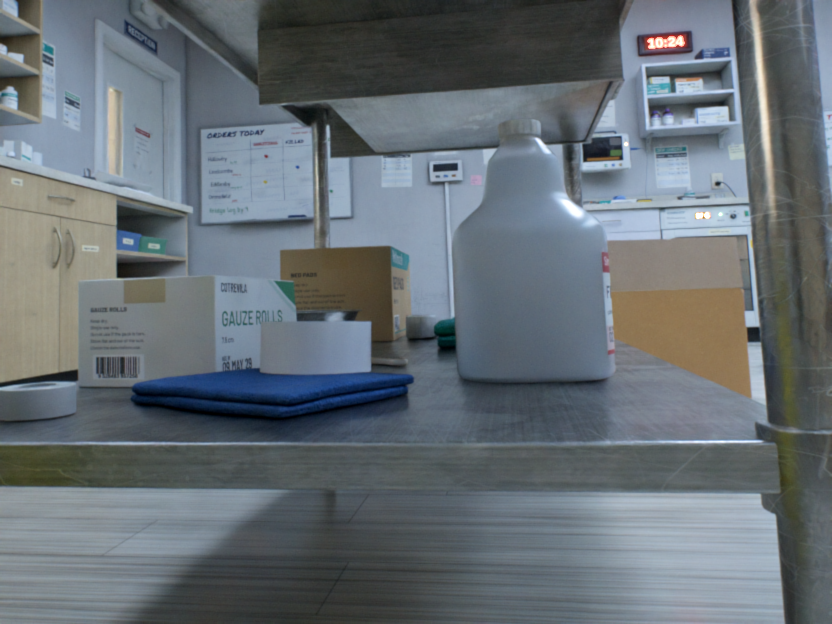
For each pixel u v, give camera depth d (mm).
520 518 1051
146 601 797
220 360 722
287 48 1323
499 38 1265
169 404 584
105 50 4448
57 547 986
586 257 682
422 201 5022
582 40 1243
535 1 1245
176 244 3897
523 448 406
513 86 1254
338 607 766
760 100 405
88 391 717
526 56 1255
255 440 436
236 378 607
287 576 857
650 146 4813
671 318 2067
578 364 670
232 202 5216
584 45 1242
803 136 394
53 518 1123
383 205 5062
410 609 756
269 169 5197
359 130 1560
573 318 674
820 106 401
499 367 675
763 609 730
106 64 4451
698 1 4862
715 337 2077
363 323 652
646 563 863
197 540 997
